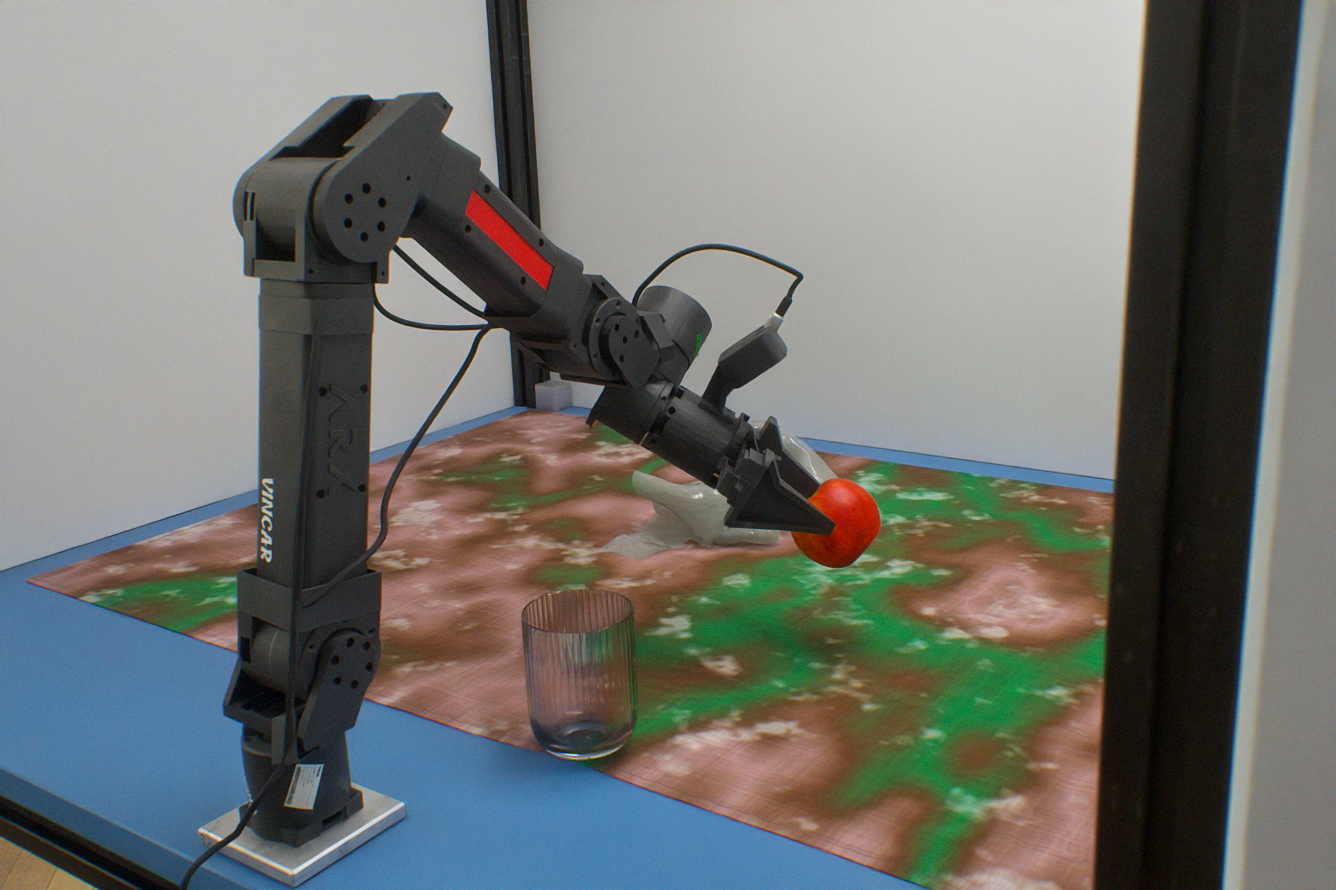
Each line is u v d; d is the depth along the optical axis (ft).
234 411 4.856
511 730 3.003
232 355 4.818
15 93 4.054
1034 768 2.755
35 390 4.220
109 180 4.339
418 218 2.577
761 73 5.113
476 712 3.097
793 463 3.400
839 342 5.198
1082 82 4.418
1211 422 1.232
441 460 5.262
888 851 2.478
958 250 4.815
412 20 5.337
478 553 4.173
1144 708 1.339
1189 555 1.304
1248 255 1.178
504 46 5.661
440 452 5.381
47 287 4.210
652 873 2.444
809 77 4.997
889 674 3.211
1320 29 1.105
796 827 2.568
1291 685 1.429
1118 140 4.395
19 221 4.111
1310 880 1.791
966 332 4.874
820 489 3.258
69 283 4.269
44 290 4.204
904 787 2.698
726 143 5.281
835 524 3.186
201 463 4.767
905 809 2.617
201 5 4.540
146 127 4.425
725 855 2.492
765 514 3.176
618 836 2.569
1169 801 1.379
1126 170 4.403
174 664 3.447
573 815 2.649
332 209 2.316
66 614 3.820
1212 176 1.207
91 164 4.281
